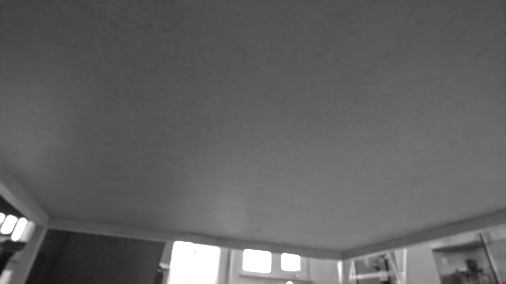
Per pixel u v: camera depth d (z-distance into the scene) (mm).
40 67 377
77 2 293
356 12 288
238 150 544
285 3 284
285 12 292
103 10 300
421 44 318
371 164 568
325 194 717
